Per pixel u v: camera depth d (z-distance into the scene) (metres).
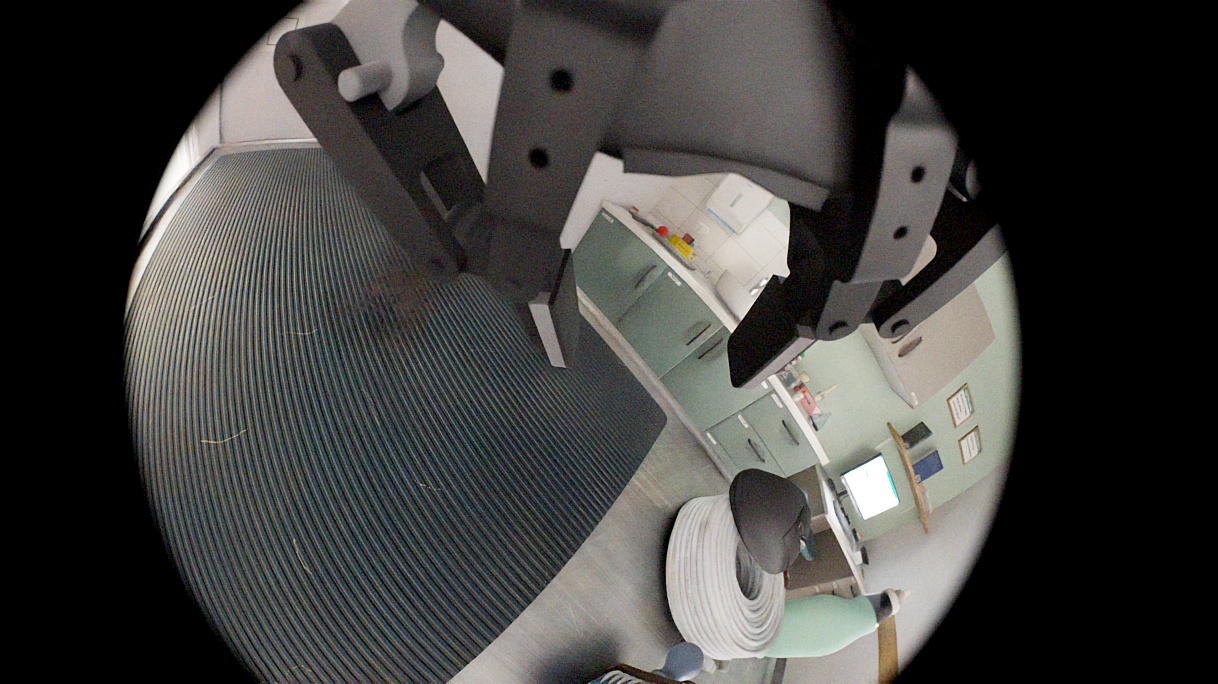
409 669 0.058
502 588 0.113
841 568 0.839
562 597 0.129
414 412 0.152
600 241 1.297
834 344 1.083
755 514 0.169
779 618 0.125
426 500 0.124
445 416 0.163
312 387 0.116
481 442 0.167
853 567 0.713
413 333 0.186
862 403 1.011
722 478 0.303
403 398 0.152
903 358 0.637
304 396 0.110
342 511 0.092
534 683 0.081
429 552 0.107
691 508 0.210
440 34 0.244
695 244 1.385
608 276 1.338
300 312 0.131
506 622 0.100
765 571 0.156
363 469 0.112
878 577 0.671
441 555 0.109
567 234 1.275
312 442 0.100
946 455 0.548
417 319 0.196
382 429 0.133
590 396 0.255
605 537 0.174
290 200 0.168
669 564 0.166
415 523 0.112
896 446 0.845
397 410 0.145
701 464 0.296
